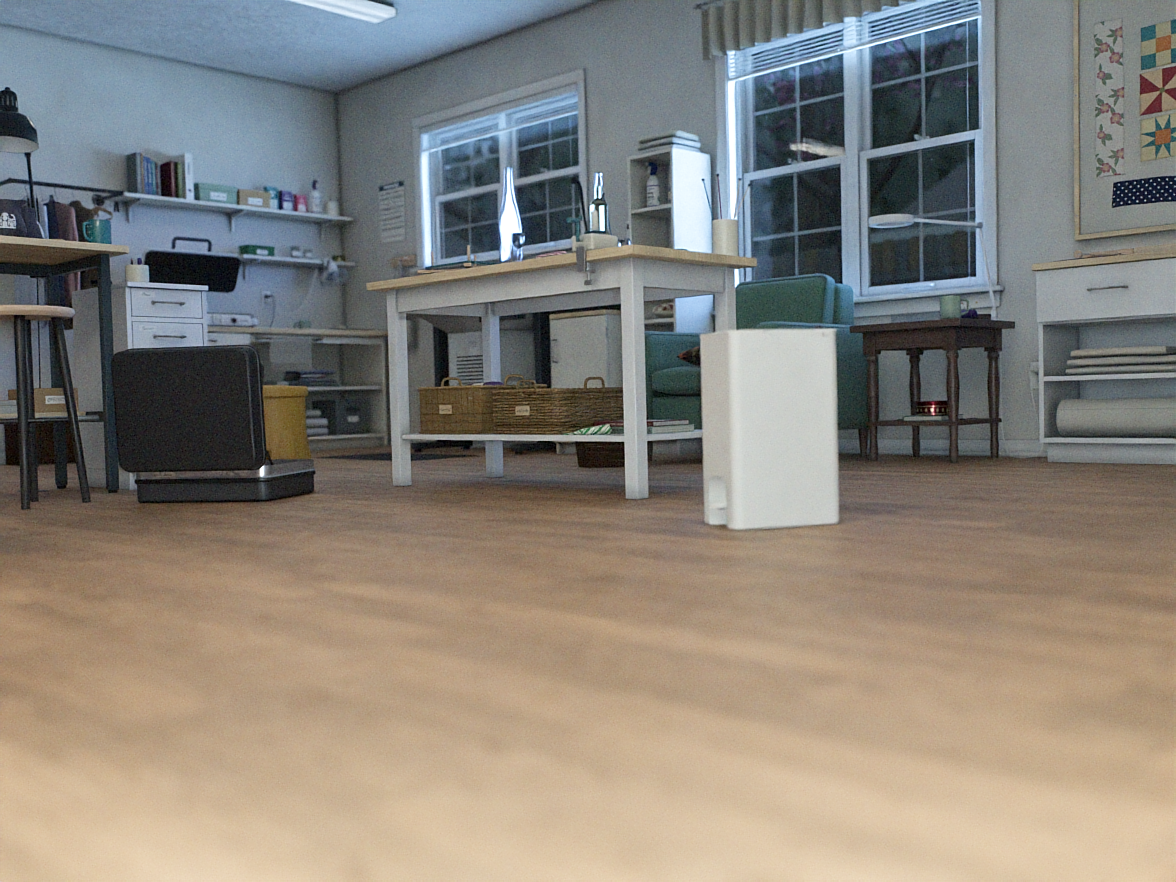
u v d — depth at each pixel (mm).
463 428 4087
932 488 3573
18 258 4362
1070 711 1101
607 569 2071
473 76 7479
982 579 1863
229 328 7288
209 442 3660
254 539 2682
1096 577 1857
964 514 2821
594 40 6738
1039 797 874
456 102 7605
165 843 827
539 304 4378
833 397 2663
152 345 4464
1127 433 4465
